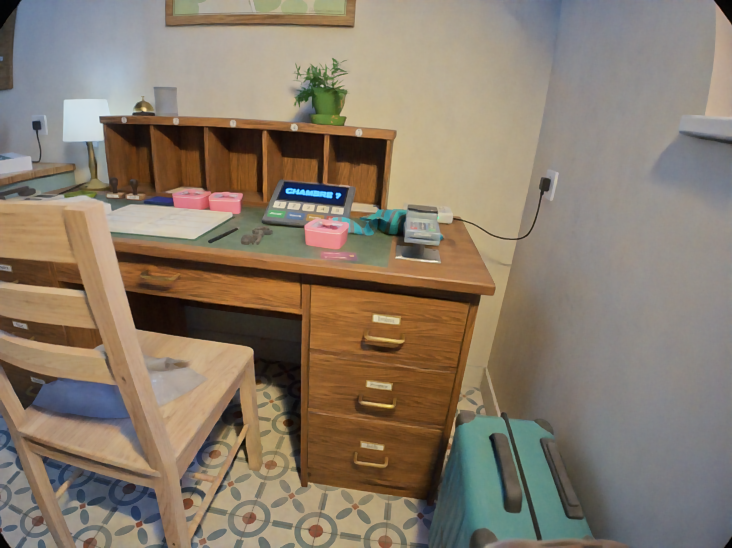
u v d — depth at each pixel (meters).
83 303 0.504
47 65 1.370
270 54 1.291
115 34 1.306
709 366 0.467
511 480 0.634
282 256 0.867
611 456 0.669
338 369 0.977
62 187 1.463
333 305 0.909
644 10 0.660
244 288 0.919
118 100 1.403
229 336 1.746
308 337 0.953
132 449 0.695
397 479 1.104
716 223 0.479
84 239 0.442
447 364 0.935
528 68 1.217
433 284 0.824
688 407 0.495
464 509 0.645
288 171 1.412
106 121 1.241
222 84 1.345
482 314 1.574
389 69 1.270
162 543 0.941
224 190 1.410
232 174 1.439
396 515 1.101
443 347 0.918
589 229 0.876
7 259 0.977
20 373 1.149
